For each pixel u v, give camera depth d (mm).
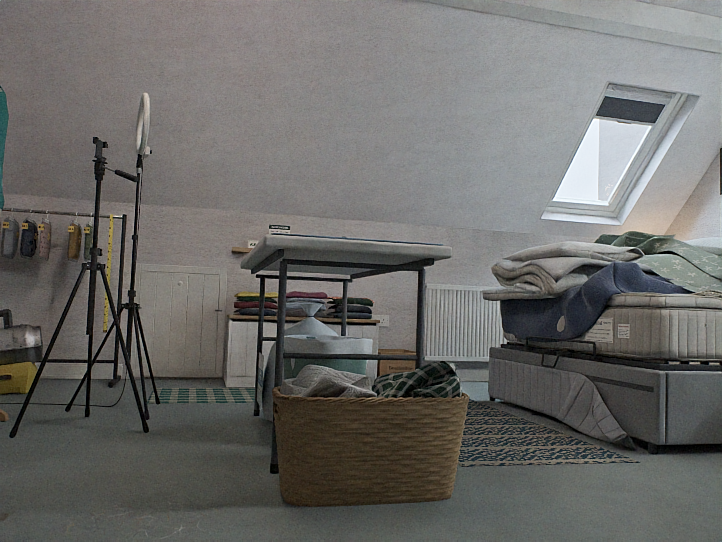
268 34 3566
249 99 3818
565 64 3991
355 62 3762
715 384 2422
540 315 3258
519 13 3626
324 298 4097
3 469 1836
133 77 3614
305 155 4151
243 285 4362
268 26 3535
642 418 2428
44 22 3337
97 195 2508
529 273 3262
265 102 3848
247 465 1985
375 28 3639
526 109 4175
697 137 4565
